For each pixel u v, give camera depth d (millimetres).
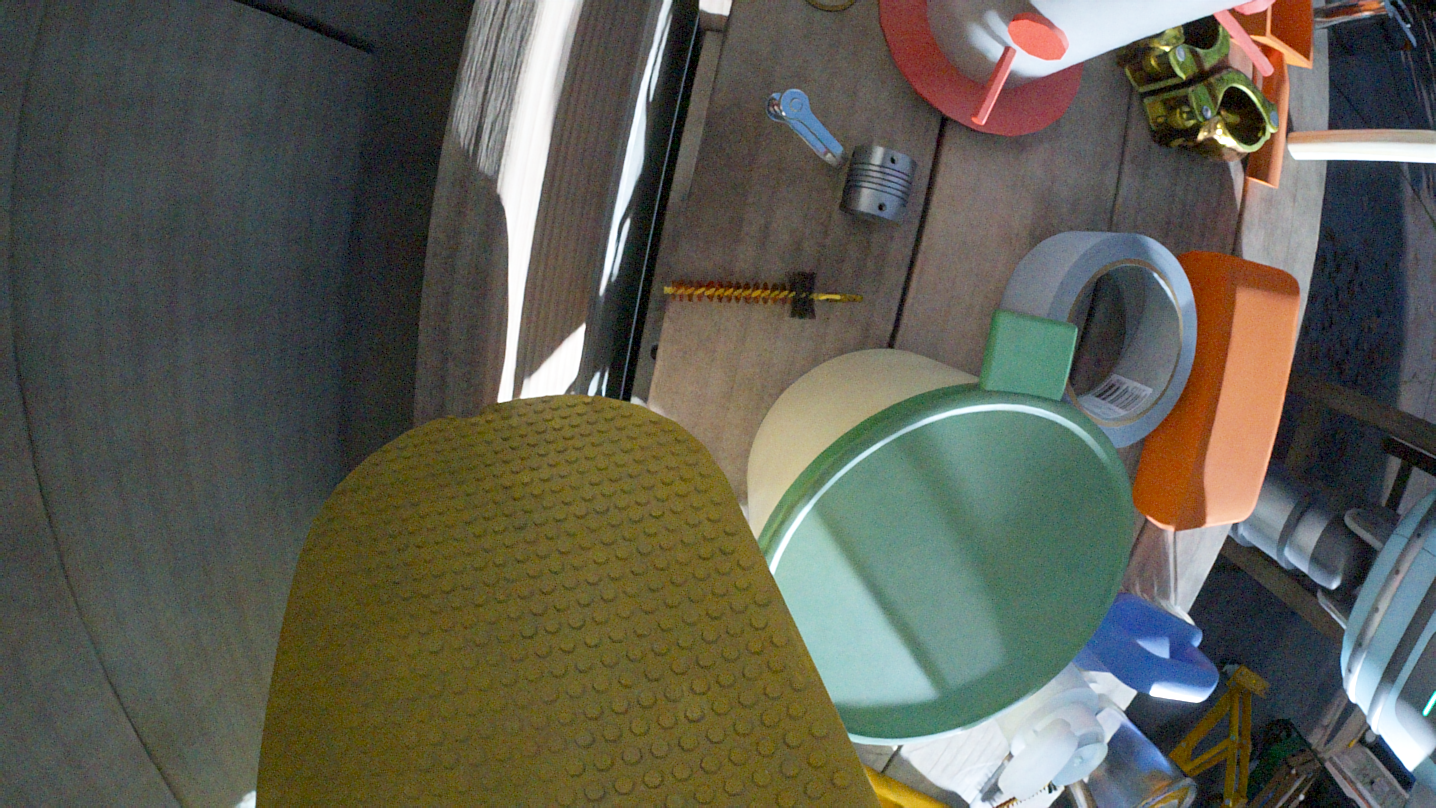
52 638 55
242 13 79
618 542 103
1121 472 160
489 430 130
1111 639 271
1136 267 218
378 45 131
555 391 224
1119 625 277
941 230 250
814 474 160
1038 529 168
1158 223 242
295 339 138
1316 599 856
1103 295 257
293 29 96
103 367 74
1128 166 234
